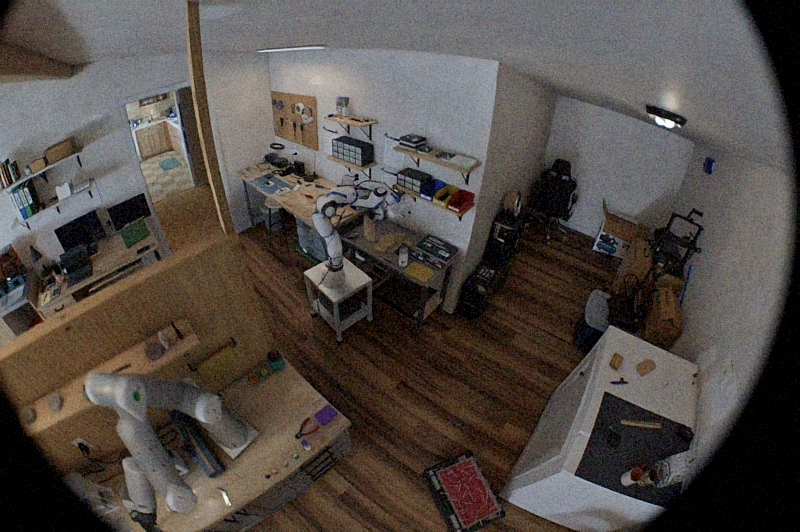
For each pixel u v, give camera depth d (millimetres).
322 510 1223
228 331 1137
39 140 1546
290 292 2987
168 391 688
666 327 1544
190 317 968
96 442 636
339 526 1128
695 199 2050
